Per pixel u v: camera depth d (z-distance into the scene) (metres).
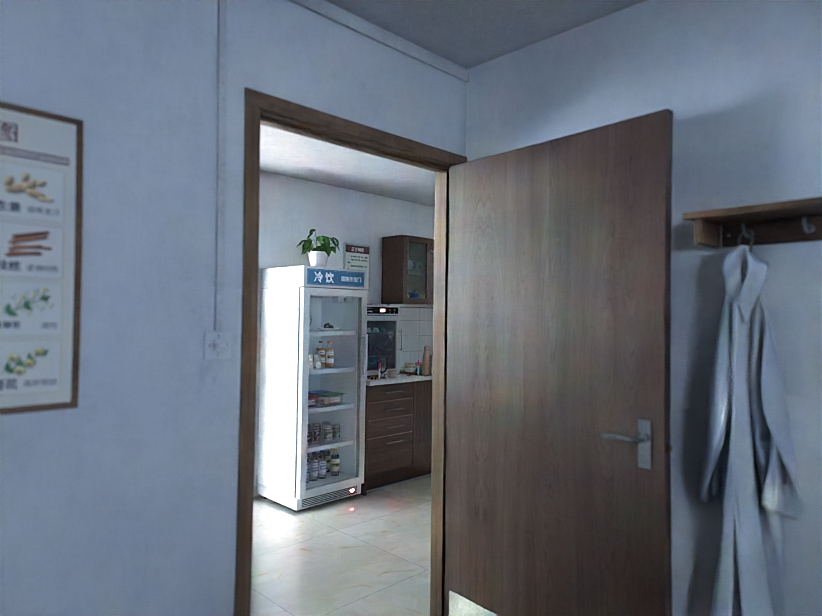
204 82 1.763
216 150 1.788
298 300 4.136
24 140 1.433
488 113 2.535
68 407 1.496
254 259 1.862
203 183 1.758
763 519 1.771
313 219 4.873
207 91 1.770
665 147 1.821
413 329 5.690
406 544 3.591
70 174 1.500
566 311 2.075
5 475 1.418
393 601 2.886
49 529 1.482
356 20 2.159
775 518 1.730
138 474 1.628
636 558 1.866
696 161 1.926
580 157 2.047
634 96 2.078
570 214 2.072
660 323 1.819
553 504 2.102
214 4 1.788
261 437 4.439
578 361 2.035
